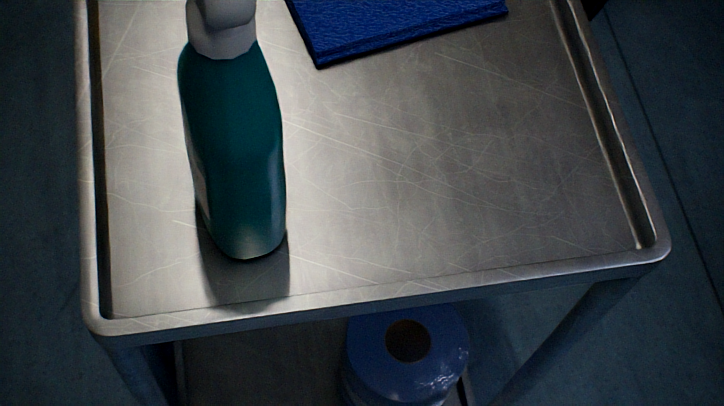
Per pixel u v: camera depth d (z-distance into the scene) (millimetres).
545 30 733
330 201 639
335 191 643
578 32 712
